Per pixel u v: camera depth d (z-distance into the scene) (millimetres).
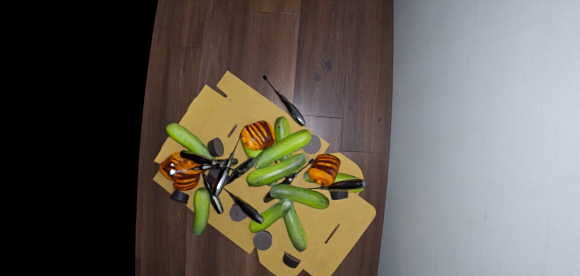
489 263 276
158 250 632
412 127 524
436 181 415
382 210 637
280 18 658
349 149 643
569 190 195
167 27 657
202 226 599
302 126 625
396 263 530
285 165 565
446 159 392
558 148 209
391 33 656
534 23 239
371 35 656
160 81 651
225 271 630
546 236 211
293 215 583
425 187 449
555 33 216
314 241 599
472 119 335
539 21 233
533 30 240
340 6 659
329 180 541
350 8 659
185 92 650
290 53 654
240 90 646
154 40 656
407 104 556
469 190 329
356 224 583
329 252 584
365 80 651
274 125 611
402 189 547
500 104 284
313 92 649
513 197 254
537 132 232
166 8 660
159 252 632
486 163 301
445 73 409
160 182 636
